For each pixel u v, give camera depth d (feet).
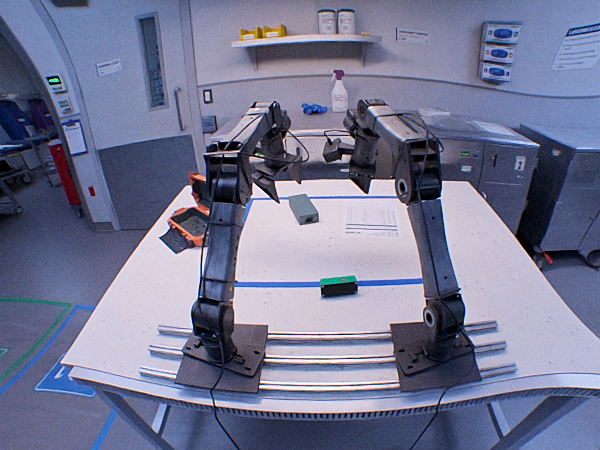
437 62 6.075
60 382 4.407
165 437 3.756
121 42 5.945
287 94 6.787
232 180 1.978
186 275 3.090
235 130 2.159
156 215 8.707
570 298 5.518
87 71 6.305
